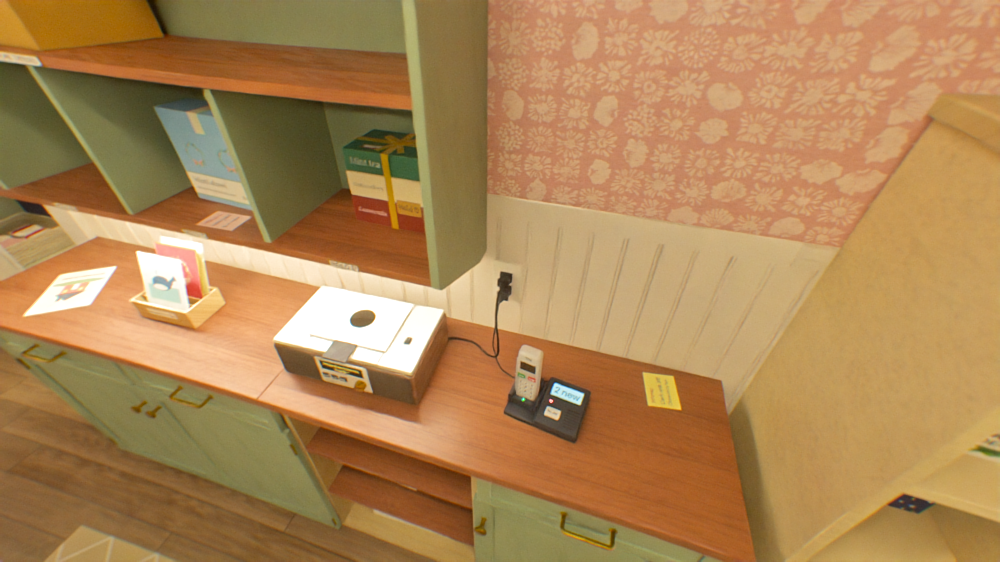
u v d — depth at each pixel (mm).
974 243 474
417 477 1044
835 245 704
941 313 494
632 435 844
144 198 862
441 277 680
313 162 838
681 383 947
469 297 1049
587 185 776
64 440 1778
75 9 698
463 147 662
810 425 689
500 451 816
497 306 913
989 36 515
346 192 932
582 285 917
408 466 1066
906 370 525
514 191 832
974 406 440
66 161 1008
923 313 517
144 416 1320
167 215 848
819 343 706
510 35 663
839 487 601
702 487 763
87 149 765
